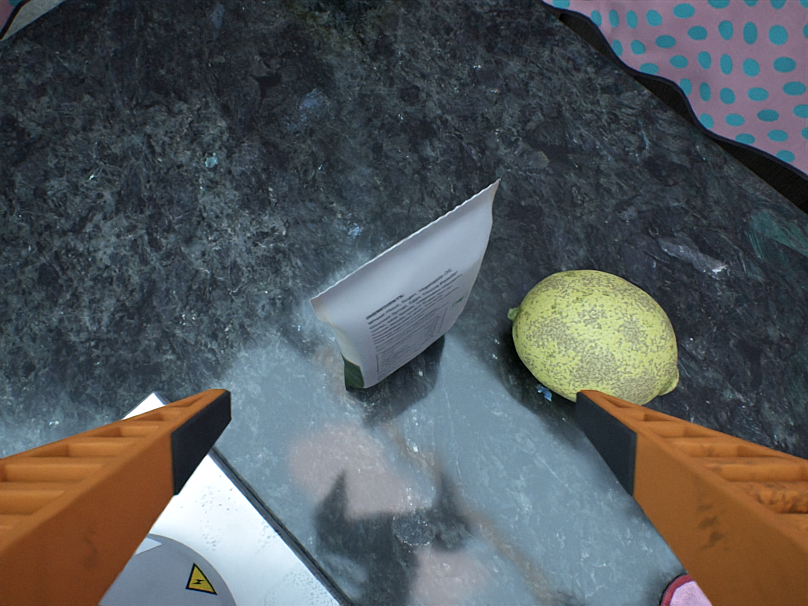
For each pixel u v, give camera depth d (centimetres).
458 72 45.2
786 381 38.8
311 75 44.7
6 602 6.6
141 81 44.1
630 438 11.6
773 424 37.9
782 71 37.1
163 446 11.0
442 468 36.5
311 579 32.9
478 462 36.7
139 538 10.0
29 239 40.2
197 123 43.2
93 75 44.1
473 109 44.2
